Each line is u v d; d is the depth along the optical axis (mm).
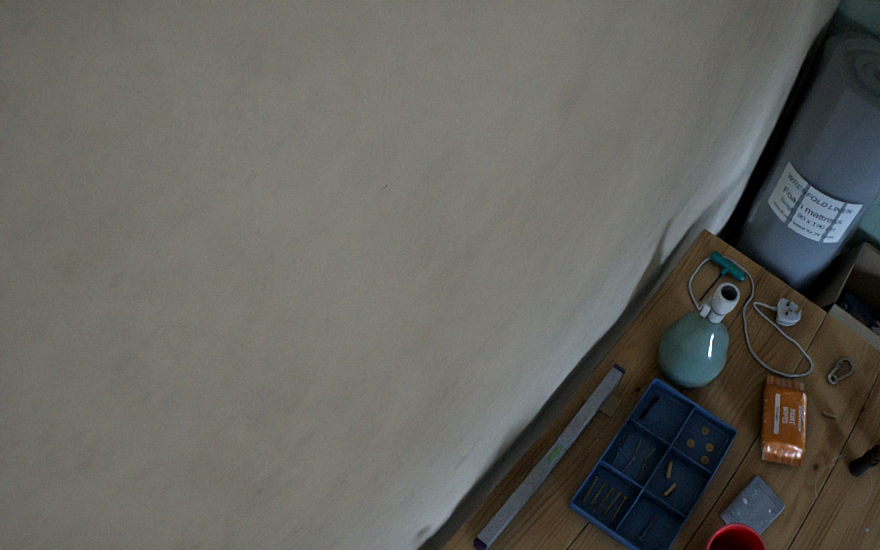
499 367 779
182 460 352
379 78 302
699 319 1139
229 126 246
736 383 1233
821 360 1250
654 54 584
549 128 491
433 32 312
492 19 345
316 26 251
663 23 557
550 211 601
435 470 833
